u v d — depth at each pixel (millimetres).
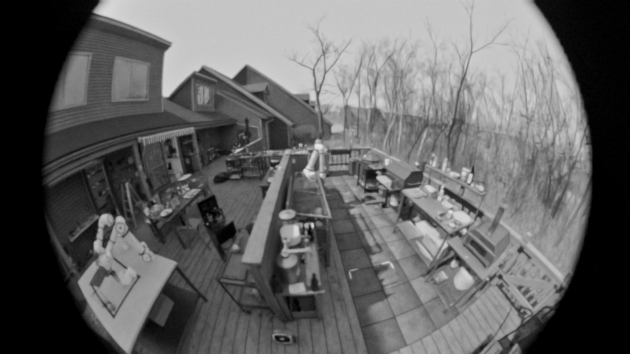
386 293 1492
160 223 2531
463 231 1133
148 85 2863
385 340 895
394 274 1755
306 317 1240
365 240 2515
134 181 2925
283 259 1004
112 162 1928
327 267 2022
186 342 592
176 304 896
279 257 1033
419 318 1026
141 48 1821
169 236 2220
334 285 1719
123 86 1737
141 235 1941
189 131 4669
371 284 1670
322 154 3067
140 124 2495
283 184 2275
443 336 673
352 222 3037
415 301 1265
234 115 9554
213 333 862
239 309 1276
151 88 3075
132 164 2843
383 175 3344
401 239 2414
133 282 523
